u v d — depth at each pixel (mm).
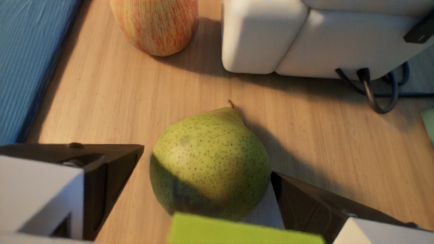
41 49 180
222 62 188
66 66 187
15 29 182
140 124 176
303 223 86
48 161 58
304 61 171
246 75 205
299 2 128
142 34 159
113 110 178
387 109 174
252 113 191
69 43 196
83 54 193
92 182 61
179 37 170
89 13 210
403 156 192
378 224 64
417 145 198
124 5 145
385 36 145
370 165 186
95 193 67
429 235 66
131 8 144
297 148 184
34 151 65
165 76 195
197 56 206
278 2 126
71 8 200
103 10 213
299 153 183
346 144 190
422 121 208
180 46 183
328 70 184
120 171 85
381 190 179
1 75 166
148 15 145
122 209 153
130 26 155
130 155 95
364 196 175
